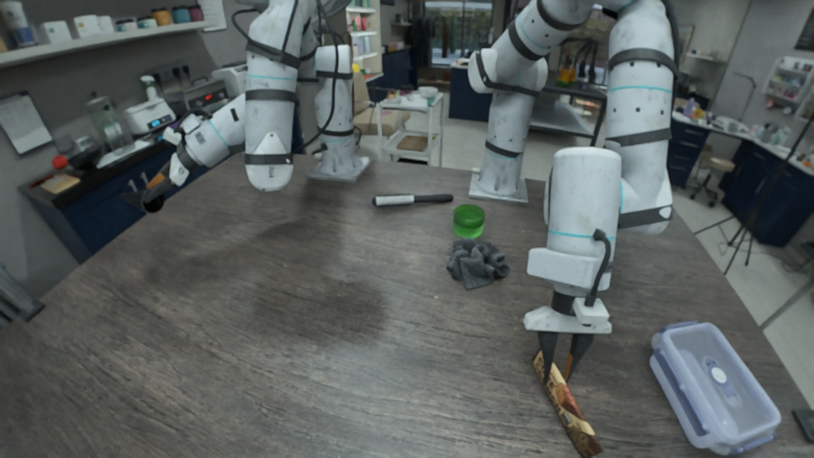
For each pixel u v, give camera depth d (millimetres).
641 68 343
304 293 608
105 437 320
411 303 592
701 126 2057
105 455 299
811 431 279
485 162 904
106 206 865
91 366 411
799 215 1552
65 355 418
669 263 665
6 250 747
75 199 743
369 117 2553
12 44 640
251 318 548
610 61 388
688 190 2564
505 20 4965
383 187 969
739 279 1516
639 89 353
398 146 1950
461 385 451
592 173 338
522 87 716
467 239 690
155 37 1215
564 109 3977
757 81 2075
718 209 2268
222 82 1459
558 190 376
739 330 476
